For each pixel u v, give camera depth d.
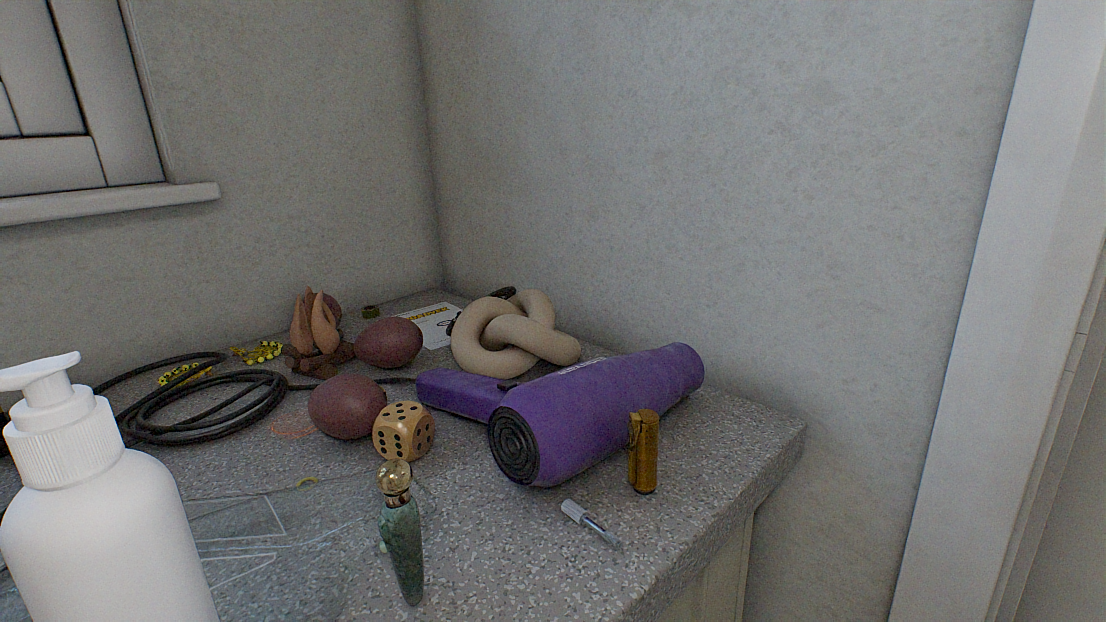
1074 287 0.350
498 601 0.324
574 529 0.377
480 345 0.592
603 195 0.624
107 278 0.604
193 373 0.600
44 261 0.565
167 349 0.660
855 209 0.439
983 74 0.362
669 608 0.475
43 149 0.582
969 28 0.361
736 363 0.555
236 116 0.659
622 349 0.666
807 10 0.426
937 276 0.410
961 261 0.397
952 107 0.378
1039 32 0.329
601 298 0.669
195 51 0.616
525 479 0.388
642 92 0.552
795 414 0.523
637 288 0.624
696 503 0.397
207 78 0.630
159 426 0.494
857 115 0.420
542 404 0.384
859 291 0.453
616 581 0.335
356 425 0.465
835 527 0.524
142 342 0.641
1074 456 0.439
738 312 0.539
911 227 0.414
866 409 0.474
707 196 0.530
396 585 0.338
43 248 0.562
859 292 0.453
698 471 0.432
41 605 0.179
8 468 0.470
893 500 0.477
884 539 0.492
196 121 0.631
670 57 0.520
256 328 0.728
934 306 0.417
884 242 0.430
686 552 0.360
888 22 0.391
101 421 0.185
